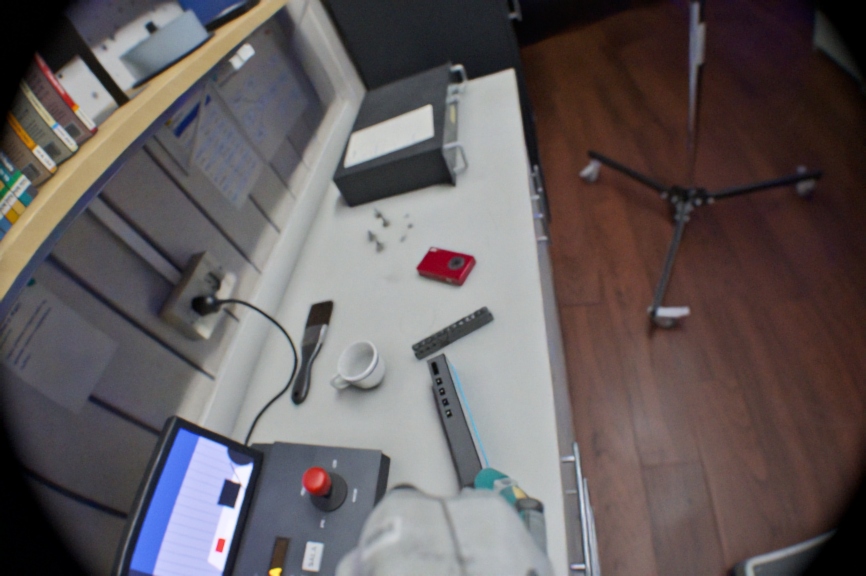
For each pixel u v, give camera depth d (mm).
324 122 1122
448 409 476
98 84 510
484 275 665
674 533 1032
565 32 3387
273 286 787
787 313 1295
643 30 2972
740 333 1317
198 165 676
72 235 459
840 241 1373
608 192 1964
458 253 689
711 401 1218
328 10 1246
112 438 464
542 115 2614
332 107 1181
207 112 710
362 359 610
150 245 574
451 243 743
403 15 1208
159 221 589
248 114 820
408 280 718
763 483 1022
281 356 702
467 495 169
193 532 383
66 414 415
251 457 471
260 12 553
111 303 502
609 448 1242
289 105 968
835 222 1429
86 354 453
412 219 830
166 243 596
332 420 583
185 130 656
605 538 1086
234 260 729
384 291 720
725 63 2349
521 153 851
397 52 1298
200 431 430
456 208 805
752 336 1295
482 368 556
